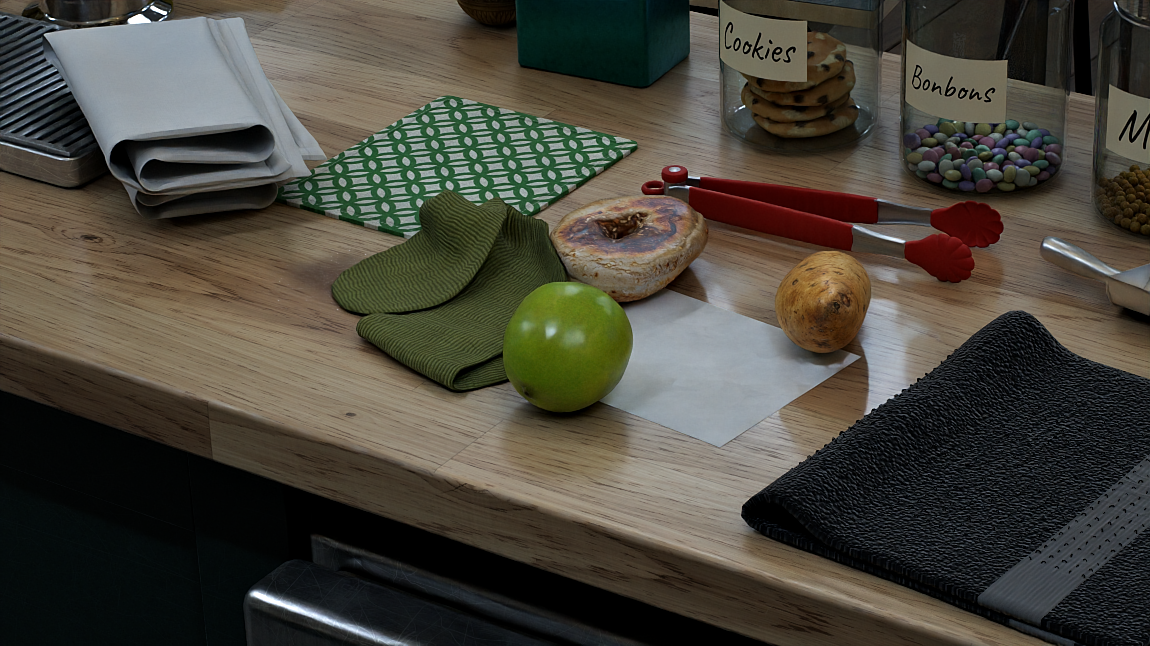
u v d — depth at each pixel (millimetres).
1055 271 1723
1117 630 1369
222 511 1692
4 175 1888
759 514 1478
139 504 1731
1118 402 1560
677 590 1476
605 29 1973
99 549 1782
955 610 1409
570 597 1596
